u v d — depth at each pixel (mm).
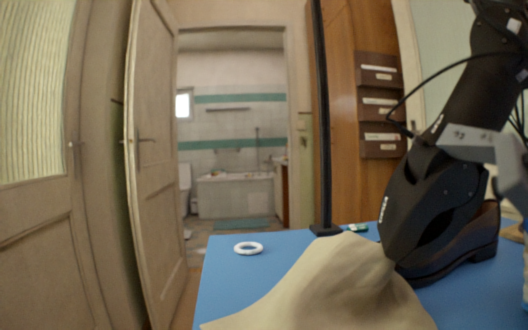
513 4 144
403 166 268
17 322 486
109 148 1120
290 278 301
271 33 3880
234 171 4655
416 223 218
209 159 4586
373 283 260
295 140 2200
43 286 684
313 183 2253
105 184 1082
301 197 2250
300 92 2177
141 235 1179
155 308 1221
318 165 2074
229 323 277
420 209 212
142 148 1271
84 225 1056
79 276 961
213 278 395
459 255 335
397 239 232
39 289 655
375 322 254
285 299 254
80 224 1019
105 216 1093
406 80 1260
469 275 312
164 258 1563
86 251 1041
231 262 457
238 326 271
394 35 1356
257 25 2082
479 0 181
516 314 188
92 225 1087
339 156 1647
